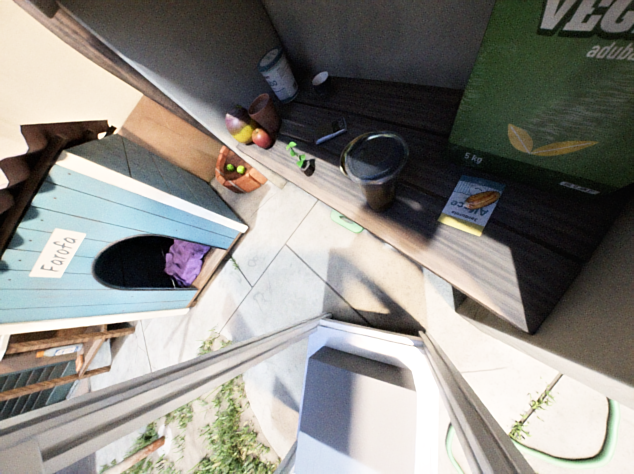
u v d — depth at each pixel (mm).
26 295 470
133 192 538
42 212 417
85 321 619
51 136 383
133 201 551
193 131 1119
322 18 441
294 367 690
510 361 454
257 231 989
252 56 564
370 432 340
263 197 1051
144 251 1132
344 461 342
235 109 554
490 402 447
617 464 331
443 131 359
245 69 572
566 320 200
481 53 176
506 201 282
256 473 611
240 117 555
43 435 104
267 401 695
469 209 289
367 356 468
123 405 144
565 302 217
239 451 679
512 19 142
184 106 518
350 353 484
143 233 621
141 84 586
